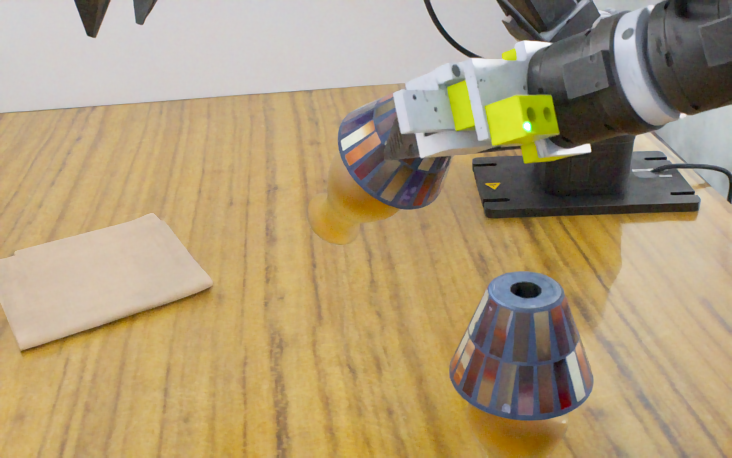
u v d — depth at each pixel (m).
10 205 0.885
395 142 0.469
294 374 0.613
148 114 1.115
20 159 0.995
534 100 0.398
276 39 1.135
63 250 0.789
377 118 0.507
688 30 0.369
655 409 0.564
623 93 0.395
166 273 0.735
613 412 0.563
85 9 0.560
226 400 0.591
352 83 1.177
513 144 0.442
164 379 0.614
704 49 0.356
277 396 0.592
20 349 0.647
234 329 0.667
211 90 1.160
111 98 1.150
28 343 0.648
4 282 0.741
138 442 0.556
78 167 0.967
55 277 0.742
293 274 0.738
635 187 0.839
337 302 0.695
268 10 1.115
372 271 0.737
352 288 0.714
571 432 0.548
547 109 0.407
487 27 1.159
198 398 0.594
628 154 0.807
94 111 1.134
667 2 0.387
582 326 0.651
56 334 0.657
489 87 0.409
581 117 0.417
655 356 0.615
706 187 0.855
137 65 1.131
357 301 0.696
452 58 1.175
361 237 0.792
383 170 0.508
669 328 0.644
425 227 0.804
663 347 0.624
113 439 0.560
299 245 0.783
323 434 0.556
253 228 0.817
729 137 2.446
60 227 0.836
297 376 0.611
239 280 0.733
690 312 0.662
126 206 0.872
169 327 0.673
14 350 0.654
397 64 1.171
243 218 0.837
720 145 2.504
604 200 0.816
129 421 0.575
